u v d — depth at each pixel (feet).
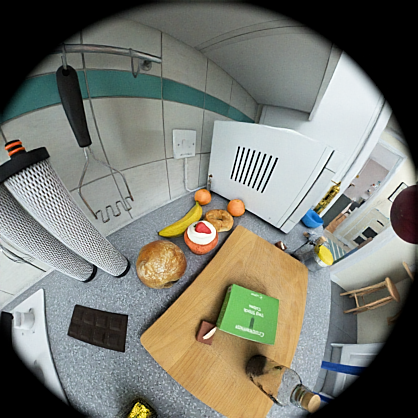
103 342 0.293
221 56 0.398
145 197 0.958
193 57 0.387
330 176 0.439
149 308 0.485
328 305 0.421
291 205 0.756
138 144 0.639
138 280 0.593
